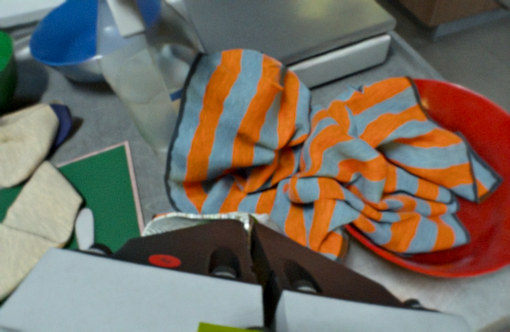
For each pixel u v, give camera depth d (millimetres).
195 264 76
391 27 338
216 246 92
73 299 54
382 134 248
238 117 231
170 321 56
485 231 235
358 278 91
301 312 64
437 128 250
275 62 252
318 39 328
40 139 342
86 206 310
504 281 234
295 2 369
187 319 57
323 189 217
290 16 355
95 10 435
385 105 274
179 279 65
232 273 76
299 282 78
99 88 407
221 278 71
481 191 254
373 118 256
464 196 257
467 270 186
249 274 77
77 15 427
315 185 221
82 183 325
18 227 300
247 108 230
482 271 180
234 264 86
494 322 220
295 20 350
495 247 208
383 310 69
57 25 411
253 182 280
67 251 64
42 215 301
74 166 339
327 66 344
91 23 439
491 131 252
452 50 1604
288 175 280
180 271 70
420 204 246
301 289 75
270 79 233
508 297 227
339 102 250
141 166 333
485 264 190
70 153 353
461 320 70
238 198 294
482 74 1495
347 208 210
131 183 319
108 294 57
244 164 251
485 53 1573
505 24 1687
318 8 358
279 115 253
